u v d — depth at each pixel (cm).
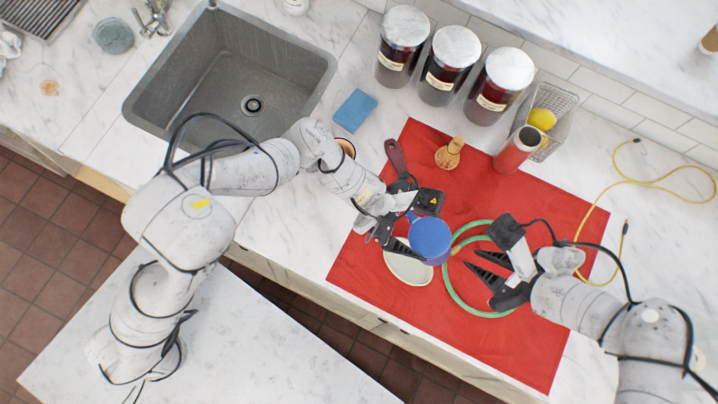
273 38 138.7
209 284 116.8
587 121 136.3
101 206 211.1
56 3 132.9
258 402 109.7
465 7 123.7
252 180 66.2
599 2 125.4
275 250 118.3
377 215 84.7
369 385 112.6
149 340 68.5
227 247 56.8
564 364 115.2
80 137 123.3
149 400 108.1
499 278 82.8
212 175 61.1
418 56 123.4
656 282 123.2
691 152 133.4
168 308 61.6
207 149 60.1
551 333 117.1
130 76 129.7
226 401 109.2
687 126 126.1
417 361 201.3
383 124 131.1
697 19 126.2
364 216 85.8
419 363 201.1
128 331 66.5
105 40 132.4
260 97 152.9
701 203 130.6
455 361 160.6
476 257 121.5
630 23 124.1
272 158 69.0
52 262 202.3
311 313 204.0
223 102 151.5
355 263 118.7
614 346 66.6
